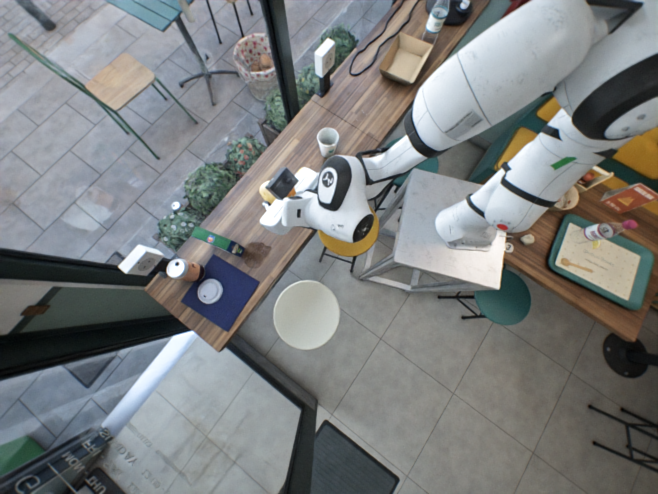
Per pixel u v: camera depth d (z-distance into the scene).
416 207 0.921
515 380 1.654
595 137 0.297
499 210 0.542
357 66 1.059
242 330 1.726
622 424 1.596
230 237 0.894
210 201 1.336
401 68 1.056
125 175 1.987
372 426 1.596
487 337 1.714
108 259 1.835
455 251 0.885
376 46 1.082
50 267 0.620
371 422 1.601
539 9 0.249
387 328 1.728
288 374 1.664
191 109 2.123
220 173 1.343
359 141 0.979
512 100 0.290
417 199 0.928
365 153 0.504
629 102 0.250
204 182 1.330
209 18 2.344
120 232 1.883
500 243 0.891
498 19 1.326
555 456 1.558
